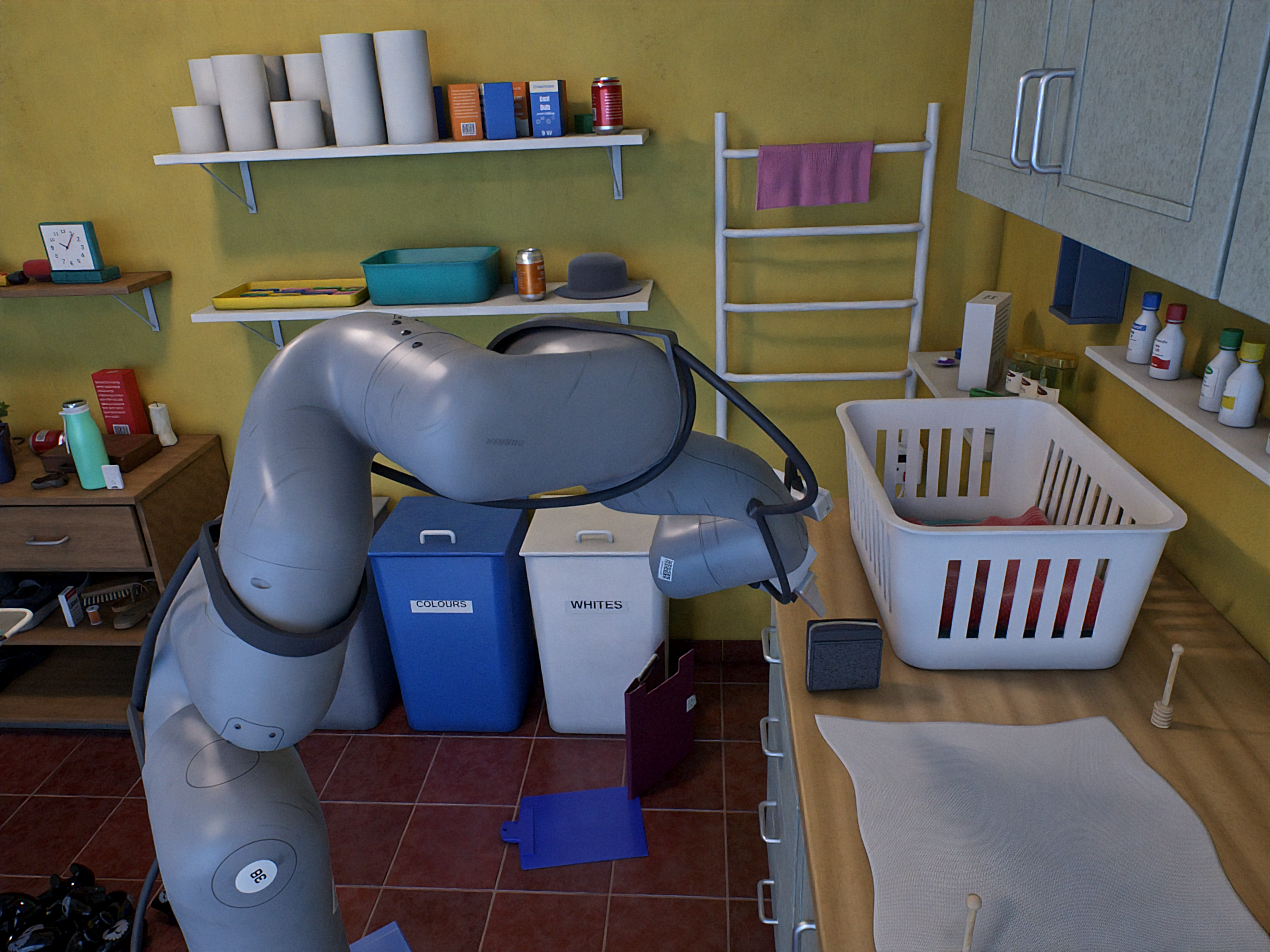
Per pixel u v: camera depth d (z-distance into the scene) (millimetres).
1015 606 1129
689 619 2714
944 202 2191
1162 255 798
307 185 2295
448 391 473
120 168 2316
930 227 2156
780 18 2063
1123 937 813
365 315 564
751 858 2058
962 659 1173
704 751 2392
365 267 2135
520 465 504
